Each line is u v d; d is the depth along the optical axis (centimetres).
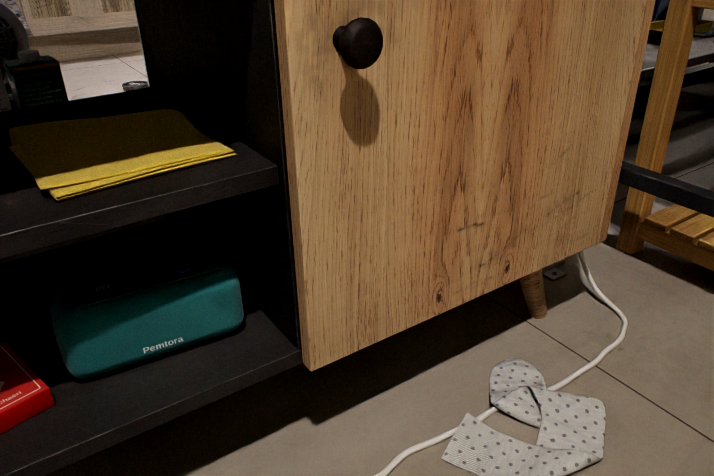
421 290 59.5
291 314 54.6
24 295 64.7
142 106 62.9
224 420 66.8
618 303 84.7
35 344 57.3
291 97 43.1
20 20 169.2
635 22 61.7
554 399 66.7
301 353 56.1
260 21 43.2
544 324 80.8
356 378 72.3
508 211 62.3
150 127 53.1
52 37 223.2
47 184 43.3
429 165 53.3
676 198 79.8
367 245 52.9
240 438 64.5
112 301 51.1
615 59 62.3
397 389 70.5
